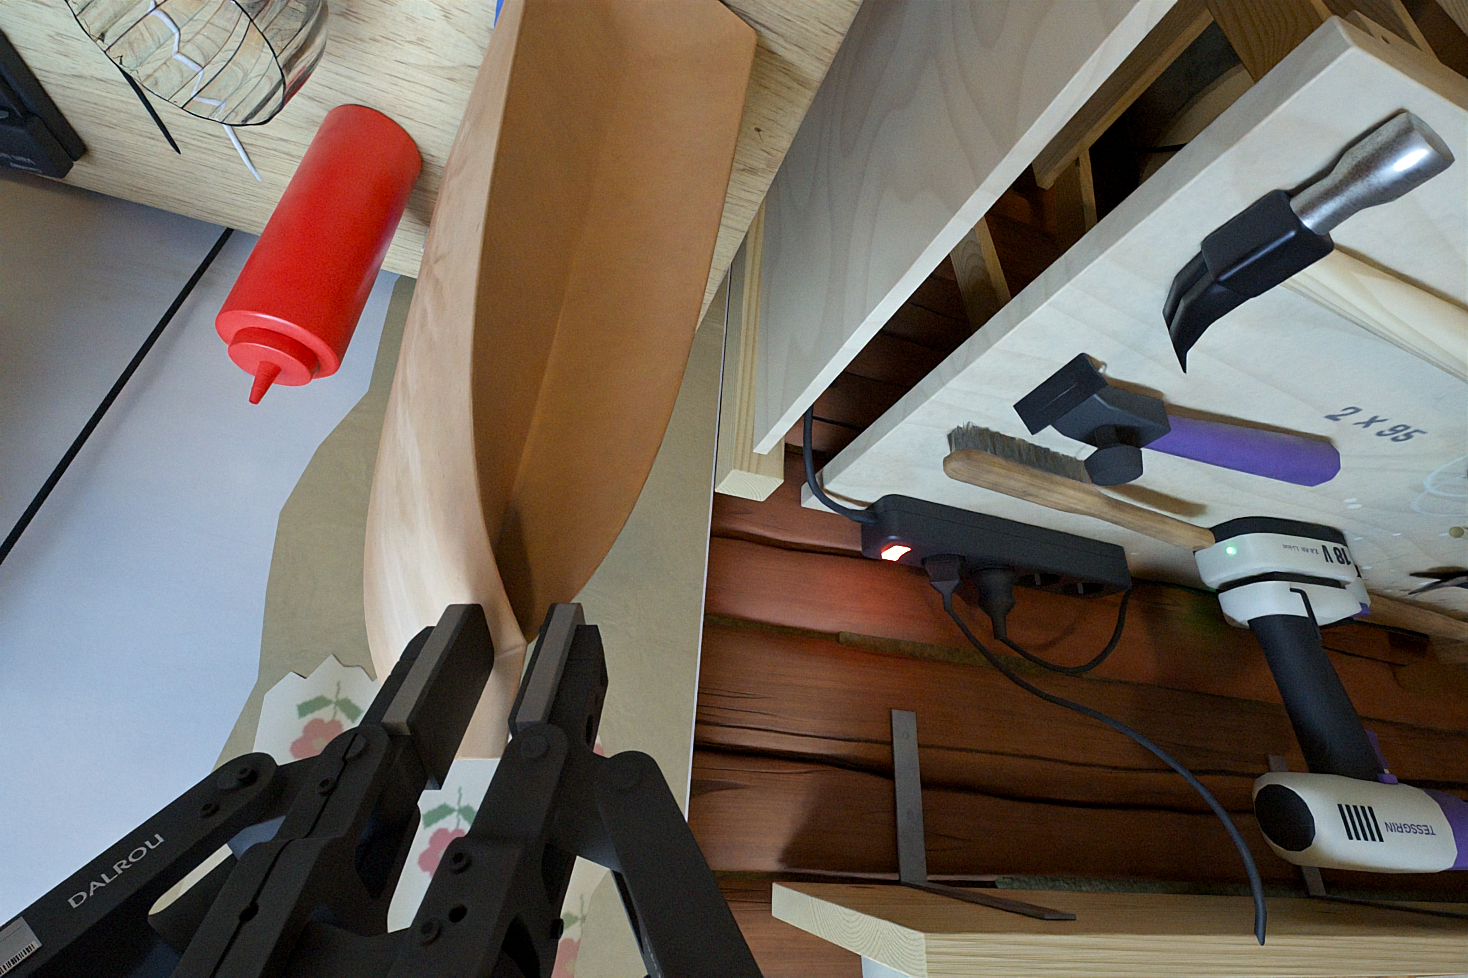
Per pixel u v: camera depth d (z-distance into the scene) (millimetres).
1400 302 299
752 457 511
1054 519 589
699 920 94
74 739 342
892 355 748
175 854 104
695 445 552
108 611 369
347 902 106
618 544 492
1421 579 665
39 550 370
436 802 385
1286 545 541
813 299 454
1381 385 388
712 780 486
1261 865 630
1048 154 921
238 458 426
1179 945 356
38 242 438
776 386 491
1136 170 1196
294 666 389
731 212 428
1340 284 290
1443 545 587
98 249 450
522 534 204
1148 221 294
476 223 196
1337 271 287
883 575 615
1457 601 718
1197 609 748
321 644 398
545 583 183
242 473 423
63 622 361
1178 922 401
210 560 397
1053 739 606
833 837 499
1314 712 506
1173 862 598
